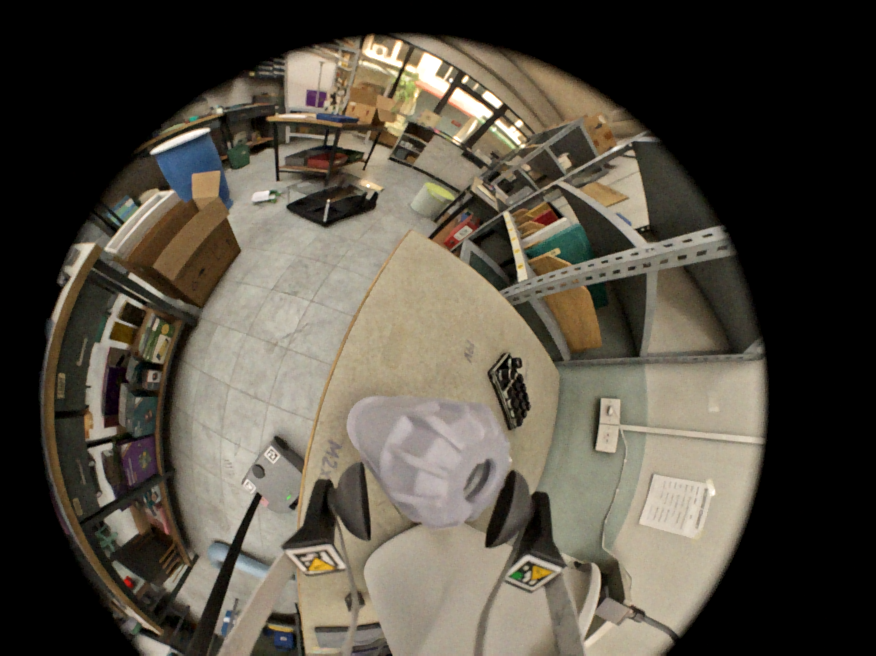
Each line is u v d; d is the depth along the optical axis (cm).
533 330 66.2
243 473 65.4
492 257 106.1
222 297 51.6
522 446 35.6
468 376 26.6
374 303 20.2
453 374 25.3
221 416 59.9
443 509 5.0
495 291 30.5
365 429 10.0
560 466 40.5
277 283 69.5
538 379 38.5
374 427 8.9
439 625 5.3
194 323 41.0
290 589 63.7
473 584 9.2
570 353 44.2
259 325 68.6
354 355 19.6
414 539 19.6
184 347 40.2
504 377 26.4
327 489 6.8
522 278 30.1
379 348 20.8
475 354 27.2
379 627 19.0
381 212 90.9
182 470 37.7
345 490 6.0
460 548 15.9
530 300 31.8
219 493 53.8
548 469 44.7
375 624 20.1
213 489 51.6
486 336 28.5
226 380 61.3
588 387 37.0
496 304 30.3
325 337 86.1
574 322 31.5
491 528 6.9
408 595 10.3
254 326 67.2
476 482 7.5
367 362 20.3
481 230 57.5
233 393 64.0
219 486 54.8
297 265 73.0
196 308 40.8
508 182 50.5
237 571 42.3
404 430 7.0
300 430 82.4
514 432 33.3
